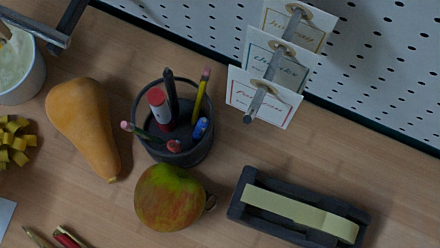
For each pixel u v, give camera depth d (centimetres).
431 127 52.8
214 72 69.7
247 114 31.7
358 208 62.5
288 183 63.9
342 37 43.4
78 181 67.0
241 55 57.3
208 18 51.9
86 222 66.0
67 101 62.2
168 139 67.7
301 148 67.8
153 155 63.3
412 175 67.1
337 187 66.8
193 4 50.4
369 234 65.7
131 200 66.5
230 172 67.2
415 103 49.1
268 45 35.0
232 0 45.9
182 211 60.1
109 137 64.8
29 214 66.2
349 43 43.8
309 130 68.2
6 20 48.3
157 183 60.1
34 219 66.1
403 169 67.3
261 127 68.3
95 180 67.0
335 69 49.9
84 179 67.1
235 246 65.5
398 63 43.3
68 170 67.3
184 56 70.2
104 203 66.5
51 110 62.8
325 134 68.1
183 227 61.9
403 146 67.8
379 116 56.2
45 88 69.3
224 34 53.9
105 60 70.1
